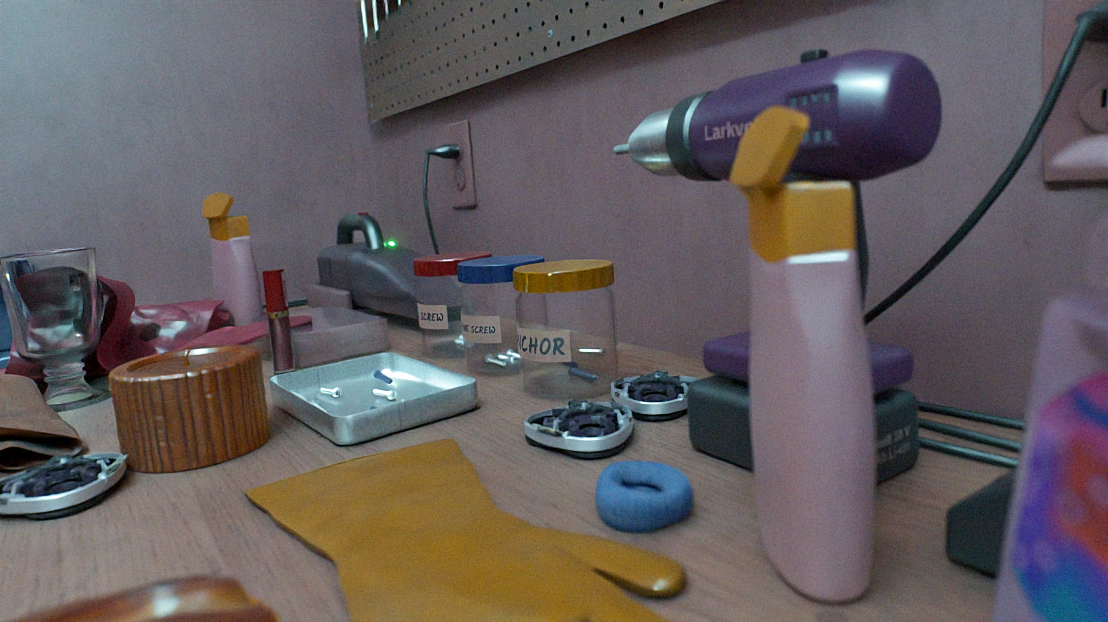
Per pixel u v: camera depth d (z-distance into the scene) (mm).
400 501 360
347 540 324
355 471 406
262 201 1171
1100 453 171
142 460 445
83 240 1035
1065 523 180
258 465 449
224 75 1129
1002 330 421
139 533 361
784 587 275
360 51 1247
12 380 565
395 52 1065
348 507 359
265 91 1164
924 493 343
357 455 453
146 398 439
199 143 1115
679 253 643
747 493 359
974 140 421
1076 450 177
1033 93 391
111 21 1038
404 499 363
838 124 319
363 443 475
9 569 337
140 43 1061
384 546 312
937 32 431
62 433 483
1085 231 379
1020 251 407
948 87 430
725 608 265
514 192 872
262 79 1161
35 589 316
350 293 966
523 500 369
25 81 987
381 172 1240
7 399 545
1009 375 421
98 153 1039
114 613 209
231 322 856
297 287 1209
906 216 463
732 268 593
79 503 394
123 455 444
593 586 271
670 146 415
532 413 510
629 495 323
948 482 353
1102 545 171
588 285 527
